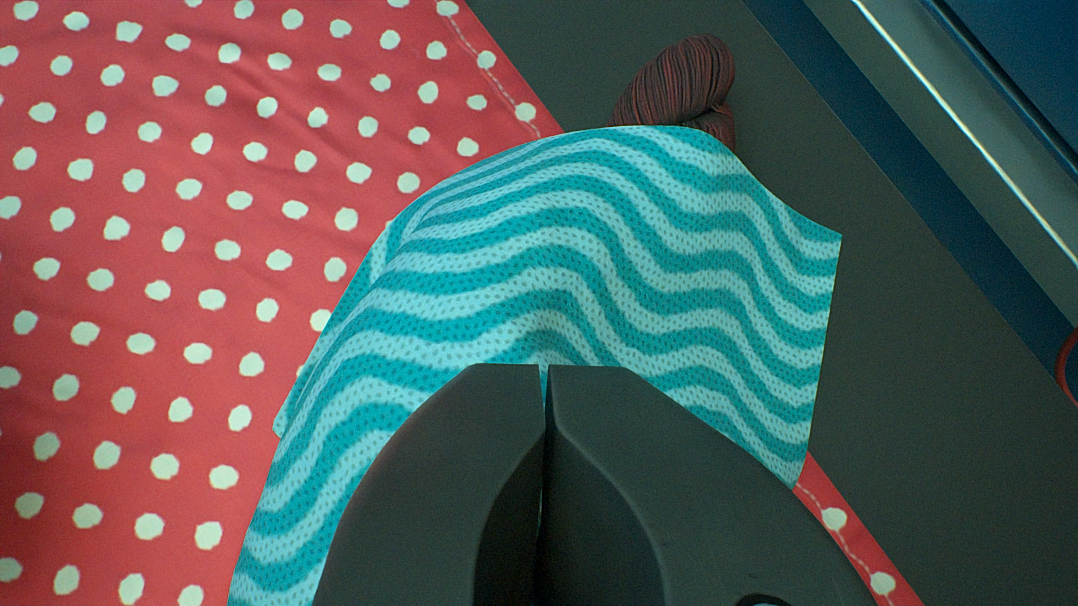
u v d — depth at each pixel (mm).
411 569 83
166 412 206
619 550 100
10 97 223
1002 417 235
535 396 122
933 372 236
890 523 222
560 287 181
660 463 104
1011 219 320
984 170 317
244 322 215
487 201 188
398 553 85
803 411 225
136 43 232
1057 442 235
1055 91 300
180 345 211
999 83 319
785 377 225
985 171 317
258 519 179
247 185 225
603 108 246
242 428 208
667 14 257
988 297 392
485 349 159
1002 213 322
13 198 216
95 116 225
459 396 121
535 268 176
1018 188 311
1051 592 223
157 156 224
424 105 238
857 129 403
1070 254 307
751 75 255
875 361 234
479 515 91
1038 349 382
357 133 233
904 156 386
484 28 247
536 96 243
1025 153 316
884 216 247
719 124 218
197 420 207
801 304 233
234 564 199
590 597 112
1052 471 232
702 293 210
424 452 104
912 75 321
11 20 229
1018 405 236
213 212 222
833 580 84
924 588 219
